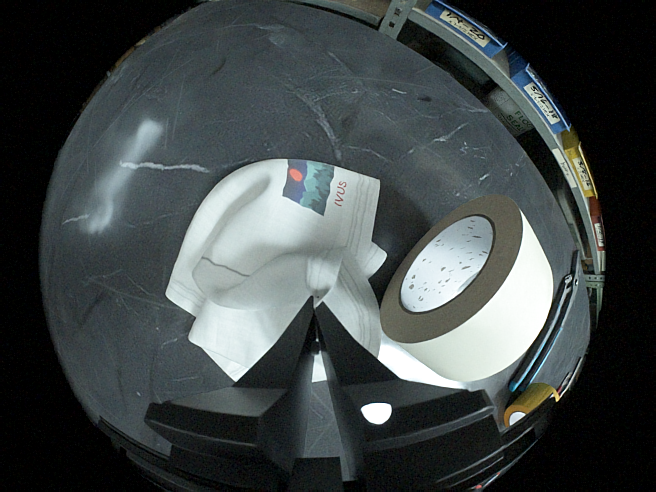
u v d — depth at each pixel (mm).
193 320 172
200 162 174
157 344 168
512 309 77
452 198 198
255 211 143
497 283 79
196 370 172
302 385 70
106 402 152
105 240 161
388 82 193
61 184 145
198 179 173
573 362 254
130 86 159
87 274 157
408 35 533
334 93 187
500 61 203
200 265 153
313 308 97
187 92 170
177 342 170
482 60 209
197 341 159
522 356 213
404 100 194
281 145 181
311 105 184
